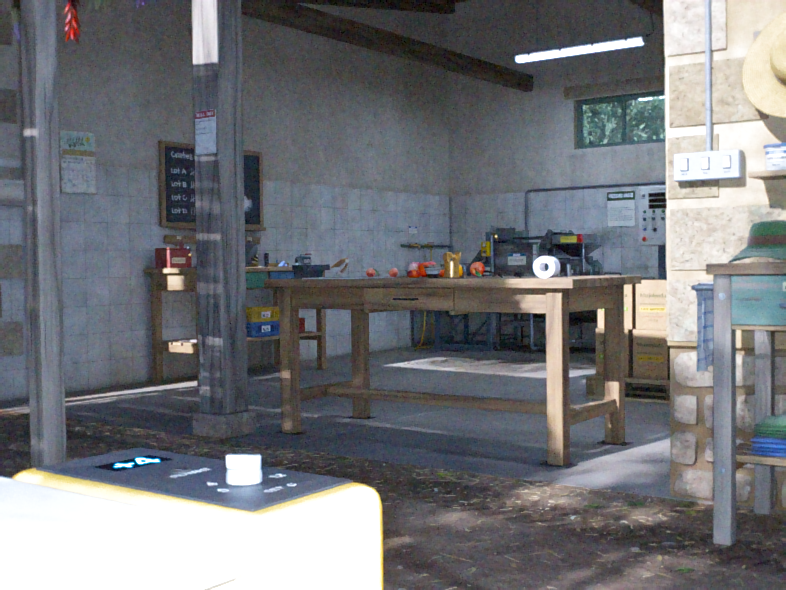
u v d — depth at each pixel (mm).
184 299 7780
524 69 10281
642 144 9552
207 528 778
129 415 5813
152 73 7505
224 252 4976
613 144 9803
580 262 9329
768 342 3319
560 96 10051
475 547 3026
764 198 3380
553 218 10142
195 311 7874
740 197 3428
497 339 9717
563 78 10024
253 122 8393
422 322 10466
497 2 10440
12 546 732
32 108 3368
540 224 10232
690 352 3566
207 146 4979
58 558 698
